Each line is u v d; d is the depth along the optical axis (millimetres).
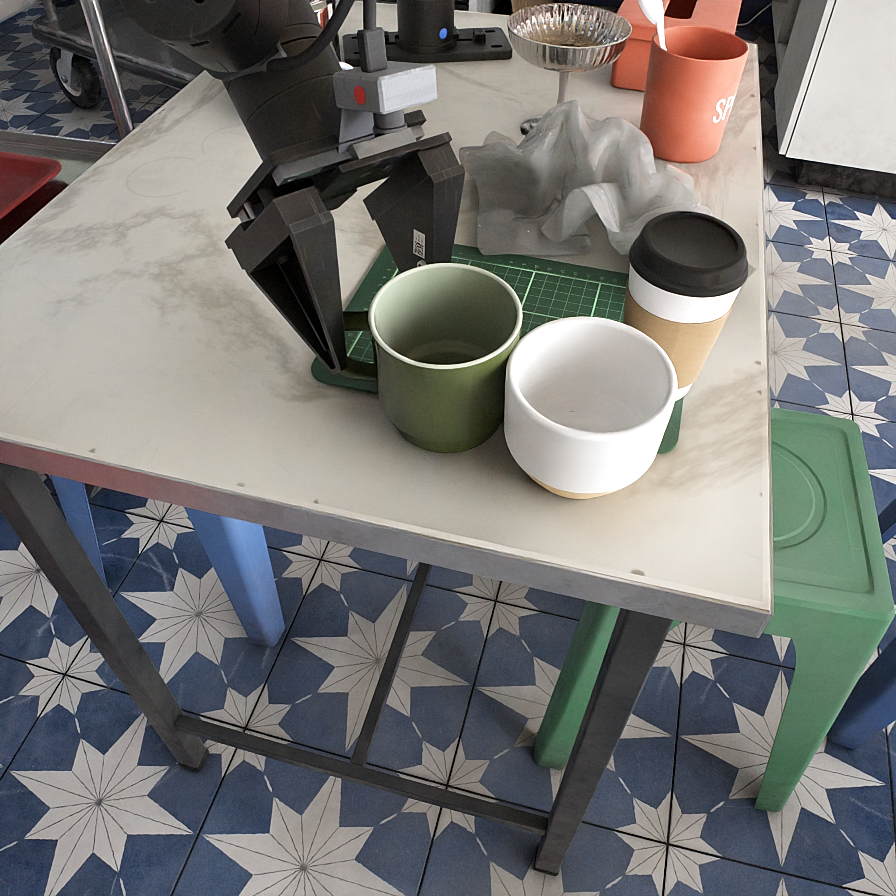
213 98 794
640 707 1119
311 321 429
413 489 444
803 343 1671
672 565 410
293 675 1151
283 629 1199
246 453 462
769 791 983
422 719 1106
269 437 471
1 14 921
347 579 1264
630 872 970
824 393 1566
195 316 549
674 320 427
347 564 1284
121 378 506
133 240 615
